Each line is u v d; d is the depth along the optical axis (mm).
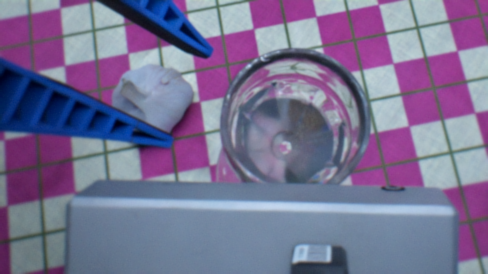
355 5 664
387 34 653
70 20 673
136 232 189
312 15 663
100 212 189
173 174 618
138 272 188
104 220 189
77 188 618
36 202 615
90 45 663
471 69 638
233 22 664
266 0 670
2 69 240
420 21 656
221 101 639
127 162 624
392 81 637
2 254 602
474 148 613
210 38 660
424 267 186
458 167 608
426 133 620
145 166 622
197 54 311
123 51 660
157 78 604
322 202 190
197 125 632
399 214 187
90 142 631
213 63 651
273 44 655
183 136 629
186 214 188
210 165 619
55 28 671
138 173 620
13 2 682
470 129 619
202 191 200
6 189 621
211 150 624
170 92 603
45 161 627
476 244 586
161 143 302
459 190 602
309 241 187
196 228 188
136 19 290
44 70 657
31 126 253
